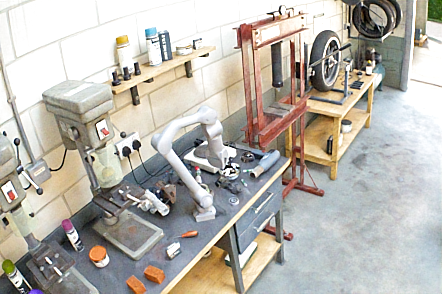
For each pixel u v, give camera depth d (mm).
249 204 1632
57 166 1289
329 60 2885
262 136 2182
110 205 1212
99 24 1283
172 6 1636
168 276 1236
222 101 2295
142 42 1545
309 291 2165
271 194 1802
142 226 1437
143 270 1258
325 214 2814
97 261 1224
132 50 1505
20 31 935
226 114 2378
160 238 1402
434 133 3917
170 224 1492
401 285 2124
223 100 2302
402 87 5119
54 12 1047
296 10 2861
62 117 1105
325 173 3311
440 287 2052
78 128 1058
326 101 2989
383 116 4343
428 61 6732
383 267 2282
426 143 3717
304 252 2472
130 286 1135
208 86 2119
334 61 2896
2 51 891
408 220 2672
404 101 4771
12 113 1017
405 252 2379
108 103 1040
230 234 1619
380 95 4969
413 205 2826
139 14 1463
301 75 2490
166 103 1834
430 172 3227
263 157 1805
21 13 907
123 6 1360
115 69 1452
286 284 2228
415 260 2299
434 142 3731
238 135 2588
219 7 1973
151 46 1458
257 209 1706
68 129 1063
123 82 1357
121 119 1576
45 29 1040
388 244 2469
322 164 3446
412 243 2448
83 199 1465
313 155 3193
